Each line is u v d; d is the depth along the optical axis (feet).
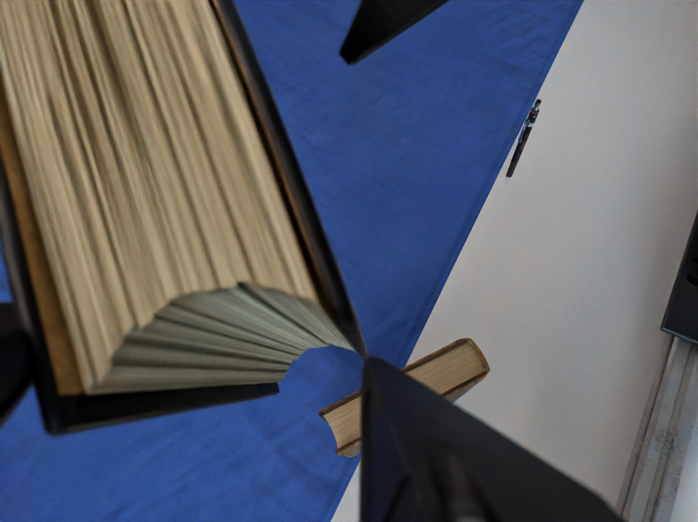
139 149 0.337
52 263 0.318
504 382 1.602
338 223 1.889
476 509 0.203
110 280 0.314
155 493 1.558
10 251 0.302
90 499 1.569
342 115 2.099
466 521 0.195
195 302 0.339
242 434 1.606
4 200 0.311
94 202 0.325
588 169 1.891
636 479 1.383
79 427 0.296
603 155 1.910
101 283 0.313
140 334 0.322
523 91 2.064
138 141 0.333
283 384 1.659
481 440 0.276
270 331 0.573
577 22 2.193
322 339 0.793
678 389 1.457
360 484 0.312
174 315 0.333
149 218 0.320
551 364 1.612
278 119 0.325
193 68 0.343
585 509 0.227
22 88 0.347
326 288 0.296
